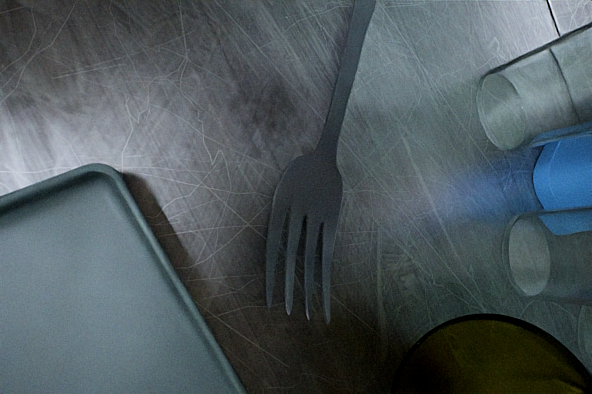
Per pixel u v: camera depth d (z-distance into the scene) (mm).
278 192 150
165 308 121
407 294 183
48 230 108
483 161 231
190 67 141
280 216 148
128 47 130
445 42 226
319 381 152
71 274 109
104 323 112
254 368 138
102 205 116
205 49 145
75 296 109
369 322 169
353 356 162
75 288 109
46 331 104
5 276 101
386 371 170
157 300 120
